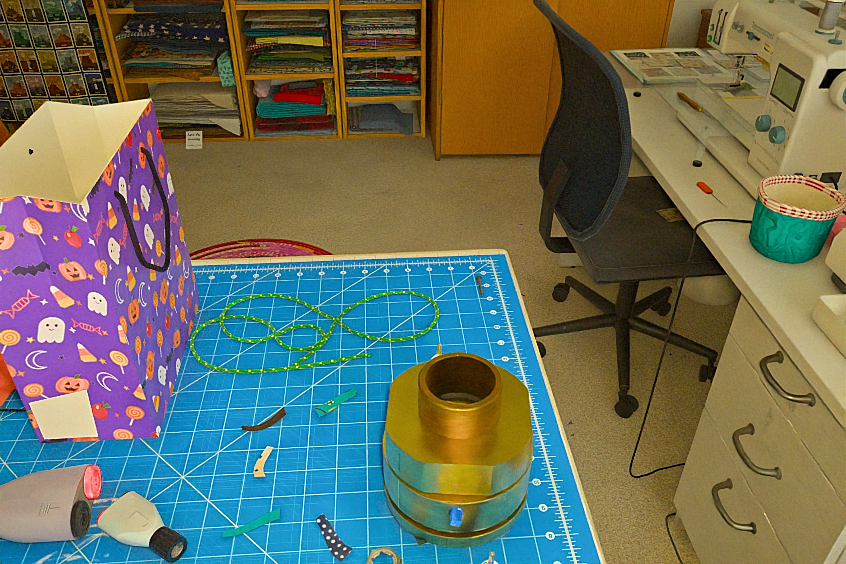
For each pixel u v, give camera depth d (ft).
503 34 9.363
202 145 10.821
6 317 1.756
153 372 2.005
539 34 9.376
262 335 2.393
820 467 3.399
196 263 2.768
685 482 4.919
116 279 1.762
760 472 3.746
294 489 1.871
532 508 1.824
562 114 6.114
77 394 1.953
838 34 3.922
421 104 10.785
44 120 2.070
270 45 10.238
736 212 4.282
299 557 1.706
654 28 9.502
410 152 10.644
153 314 2.030
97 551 1.717
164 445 1.993
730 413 4.242
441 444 1.604
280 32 10.078
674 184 4.580
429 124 11.262
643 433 6.041
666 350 6.931
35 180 2.004
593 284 7.844
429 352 2.325
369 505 1.830
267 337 2.357
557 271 8.051
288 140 10.985
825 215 3.580
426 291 2.605
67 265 1.703
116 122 2.106
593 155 5.367
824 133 4.123
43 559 1.699
